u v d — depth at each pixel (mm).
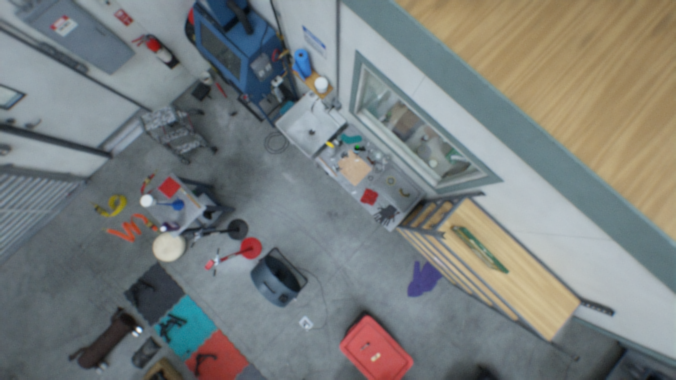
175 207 2625
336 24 1517
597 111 1021
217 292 3429
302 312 3405
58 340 3338
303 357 3335
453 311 3421
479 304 3434
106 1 2315
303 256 3496
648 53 1054
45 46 2213
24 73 2347
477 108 1156
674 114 1022
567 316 1883
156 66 3164
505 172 1431
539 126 1001
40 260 3463
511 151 1266
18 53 2222
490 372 3093
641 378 3125
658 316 1397
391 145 2437
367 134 2692
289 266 3478
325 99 2647
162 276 3440
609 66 1046
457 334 3385
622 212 1002
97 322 3370
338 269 3478
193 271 3460
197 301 3412
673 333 1413
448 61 1073
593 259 1440
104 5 2328
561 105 1023
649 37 1063
